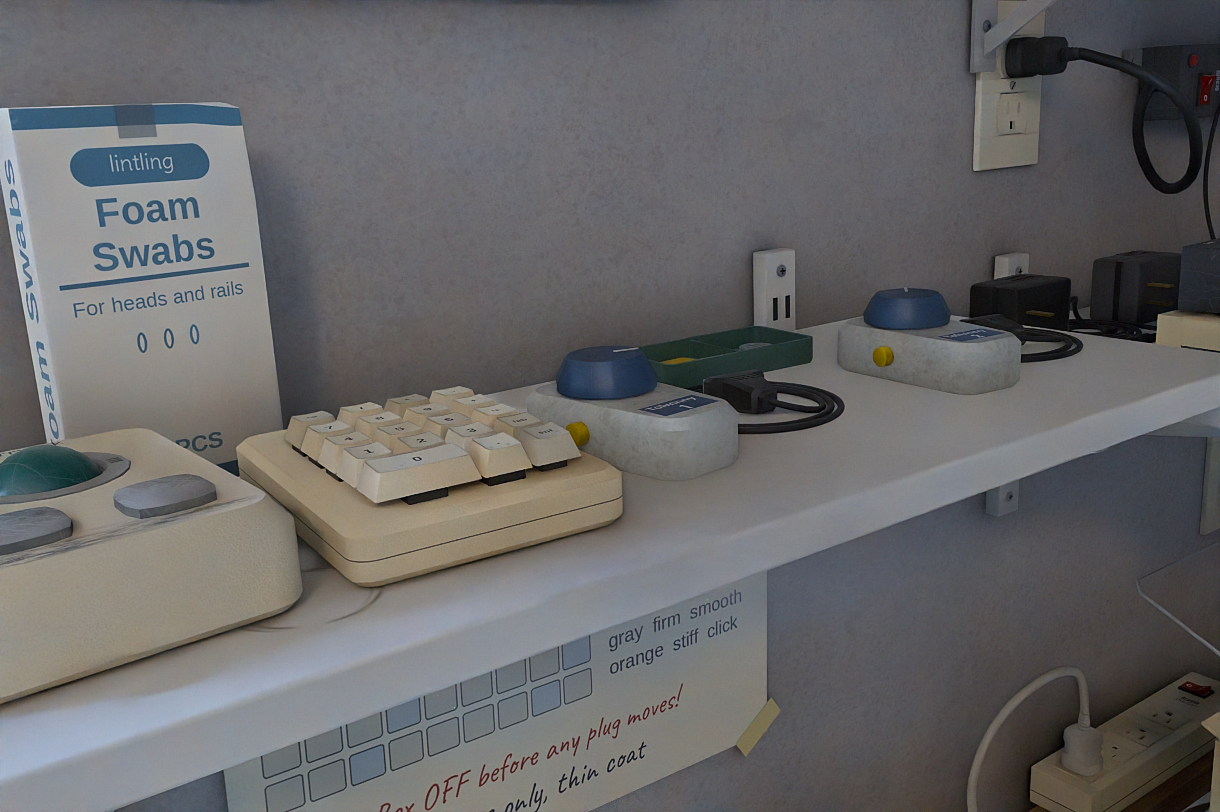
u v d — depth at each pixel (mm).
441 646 333
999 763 990
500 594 356
